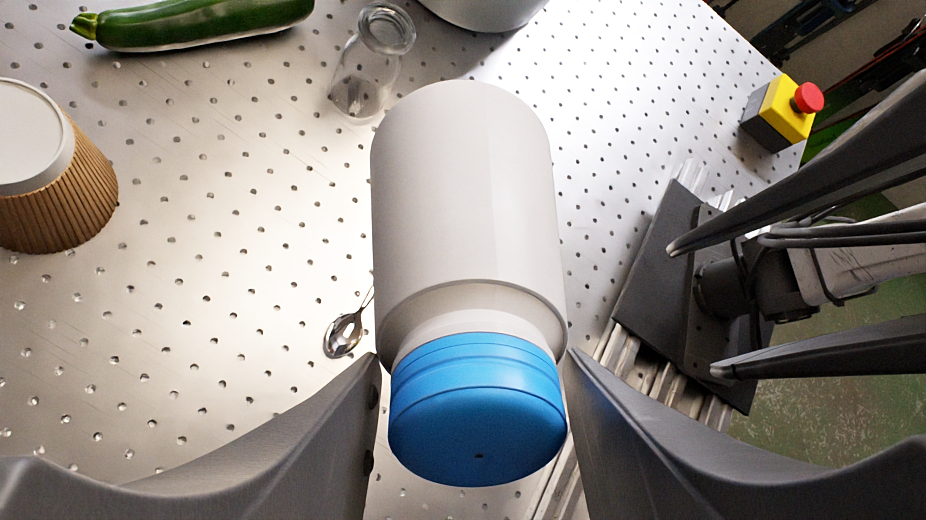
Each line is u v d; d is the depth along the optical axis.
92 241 0.466
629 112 0.730
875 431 2.084
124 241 0.475
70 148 0.386
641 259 0.634
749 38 2.185
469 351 0.118
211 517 0.062
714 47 0.825
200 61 0.535
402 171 0.160
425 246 0.137
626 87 0.739
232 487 0.067
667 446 0.084
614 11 0.764
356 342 0.522
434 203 0.145
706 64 0.810
